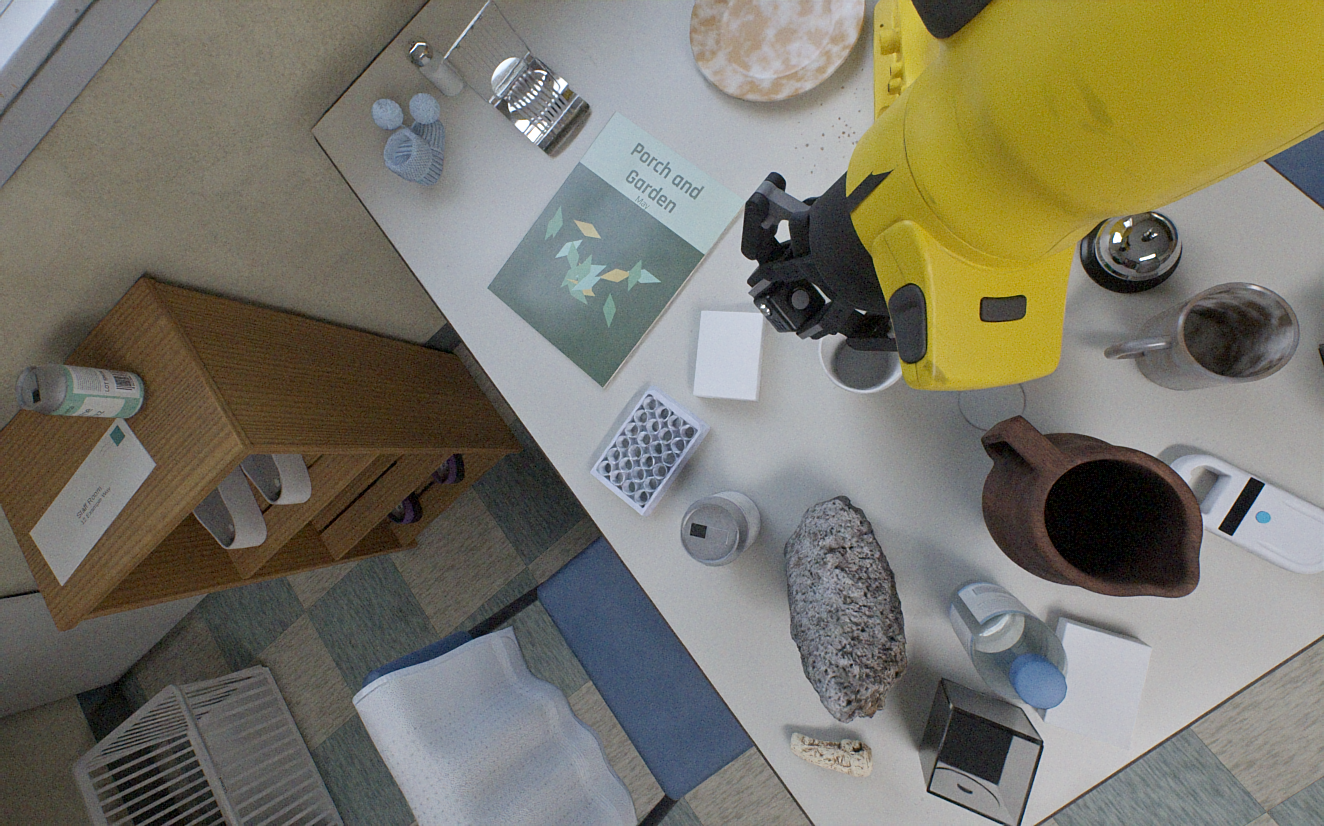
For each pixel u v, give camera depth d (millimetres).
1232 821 1163
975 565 638
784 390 703
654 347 748
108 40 703
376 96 888
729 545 589
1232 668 575
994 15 192
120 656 1803
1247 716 1170
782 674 680
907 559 656
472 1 858
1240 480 567
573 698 1520
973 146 211
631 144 772
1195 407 599
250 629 1792
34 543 949
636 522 737
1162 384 597
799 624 553
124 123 789
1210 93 150
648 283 751
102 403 852
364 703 705
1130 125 166
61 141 762
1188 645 585
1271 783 1152
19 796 1581
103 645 1695
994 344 257
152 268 966
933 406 661
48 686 1681
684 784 965
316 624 1734
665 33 777
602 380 757
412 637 1651
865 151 267
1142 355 593
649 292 750
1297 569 551
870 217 266
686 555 718
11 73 640
